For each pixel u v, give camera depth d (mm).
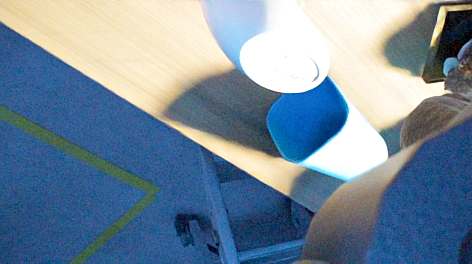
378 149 433
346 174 428
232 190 1925
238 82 401
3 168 1532
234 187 1916
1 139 1457
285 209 2102
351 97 449
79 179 1664
